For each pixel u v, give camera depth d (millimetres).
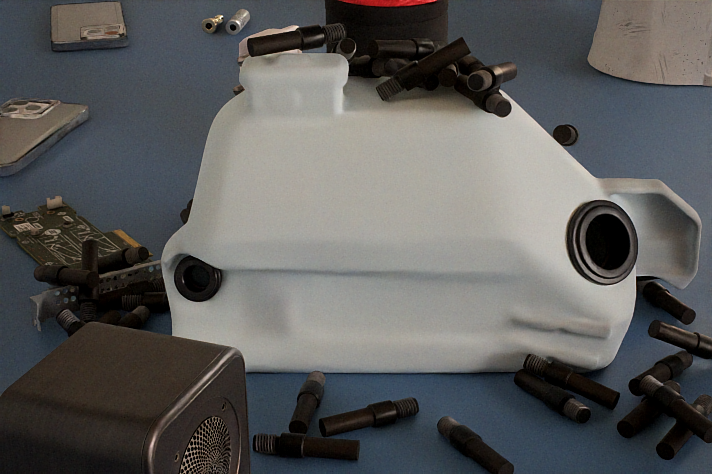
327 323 785
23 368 804
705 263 919
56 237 965
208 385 603
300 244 750
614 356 786
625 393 769
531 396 768
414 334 781
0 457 591
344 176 743
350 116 742
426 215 744
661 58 1256
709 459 709
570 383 758
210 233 753
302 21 1472
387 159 741
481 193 742
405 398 751
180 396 586
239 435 642
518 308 770
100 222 995
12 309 872
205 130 1168
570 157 772
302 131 741
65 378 601
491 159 743
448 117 740
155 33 1438
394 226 745
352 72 801
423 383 782
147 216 1003
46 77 1307
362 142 740
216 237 752
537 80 1278
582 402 761
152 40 1414
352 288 778
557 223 757
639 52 1263
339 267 758
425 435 733
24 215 1001
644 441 725
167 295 798
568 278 759
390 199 743
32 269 925
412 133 739
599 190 775
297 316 784
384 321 782
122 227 986
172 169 1087
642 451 716
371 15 1016
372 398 768
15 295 890
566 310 768
